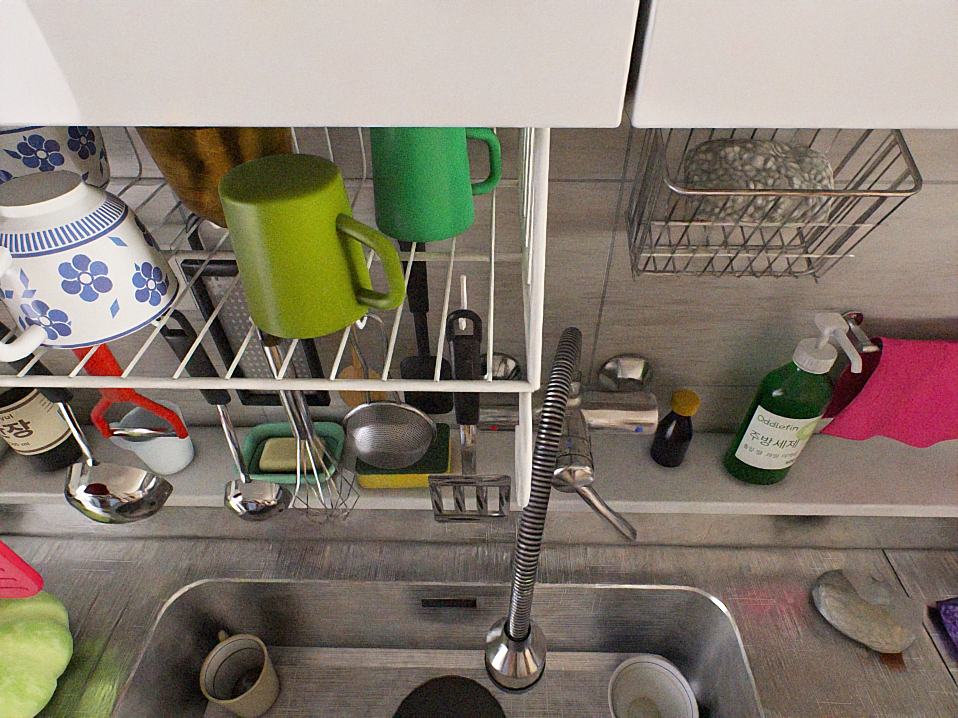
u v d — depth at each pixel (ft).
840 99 0.527
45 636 1.790
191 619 2.266
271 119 0.550
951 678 1.925
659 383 2.125
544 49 0.503
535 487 1.285
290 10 0.486
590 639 2.497
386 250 0.890
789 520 2.154
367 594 2.254
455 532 2.260
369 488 2.099
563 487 1.735
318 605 2.327
